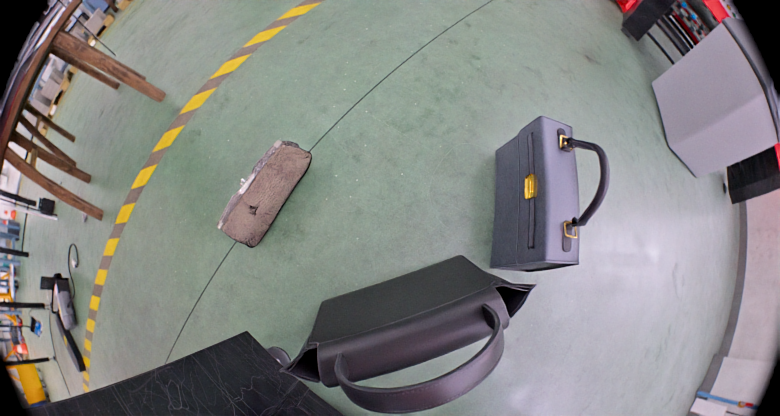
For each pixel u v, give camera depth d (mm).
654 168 520
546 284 475
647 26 449
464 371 166
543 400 435
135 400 116
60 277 399
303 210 496
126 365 427
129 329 447
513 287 297
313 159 511
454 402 441
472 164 510
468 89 538
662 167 522
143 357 437
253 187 389
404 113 526
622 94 559
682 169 526
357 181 504
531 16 596
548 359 451
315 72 545
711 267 467
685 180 520
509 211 419
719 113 215
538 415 429
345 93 534
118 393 102
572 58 570
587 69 566
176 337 452
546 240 299
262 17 590
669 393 399
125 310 455
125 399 105
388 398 165
